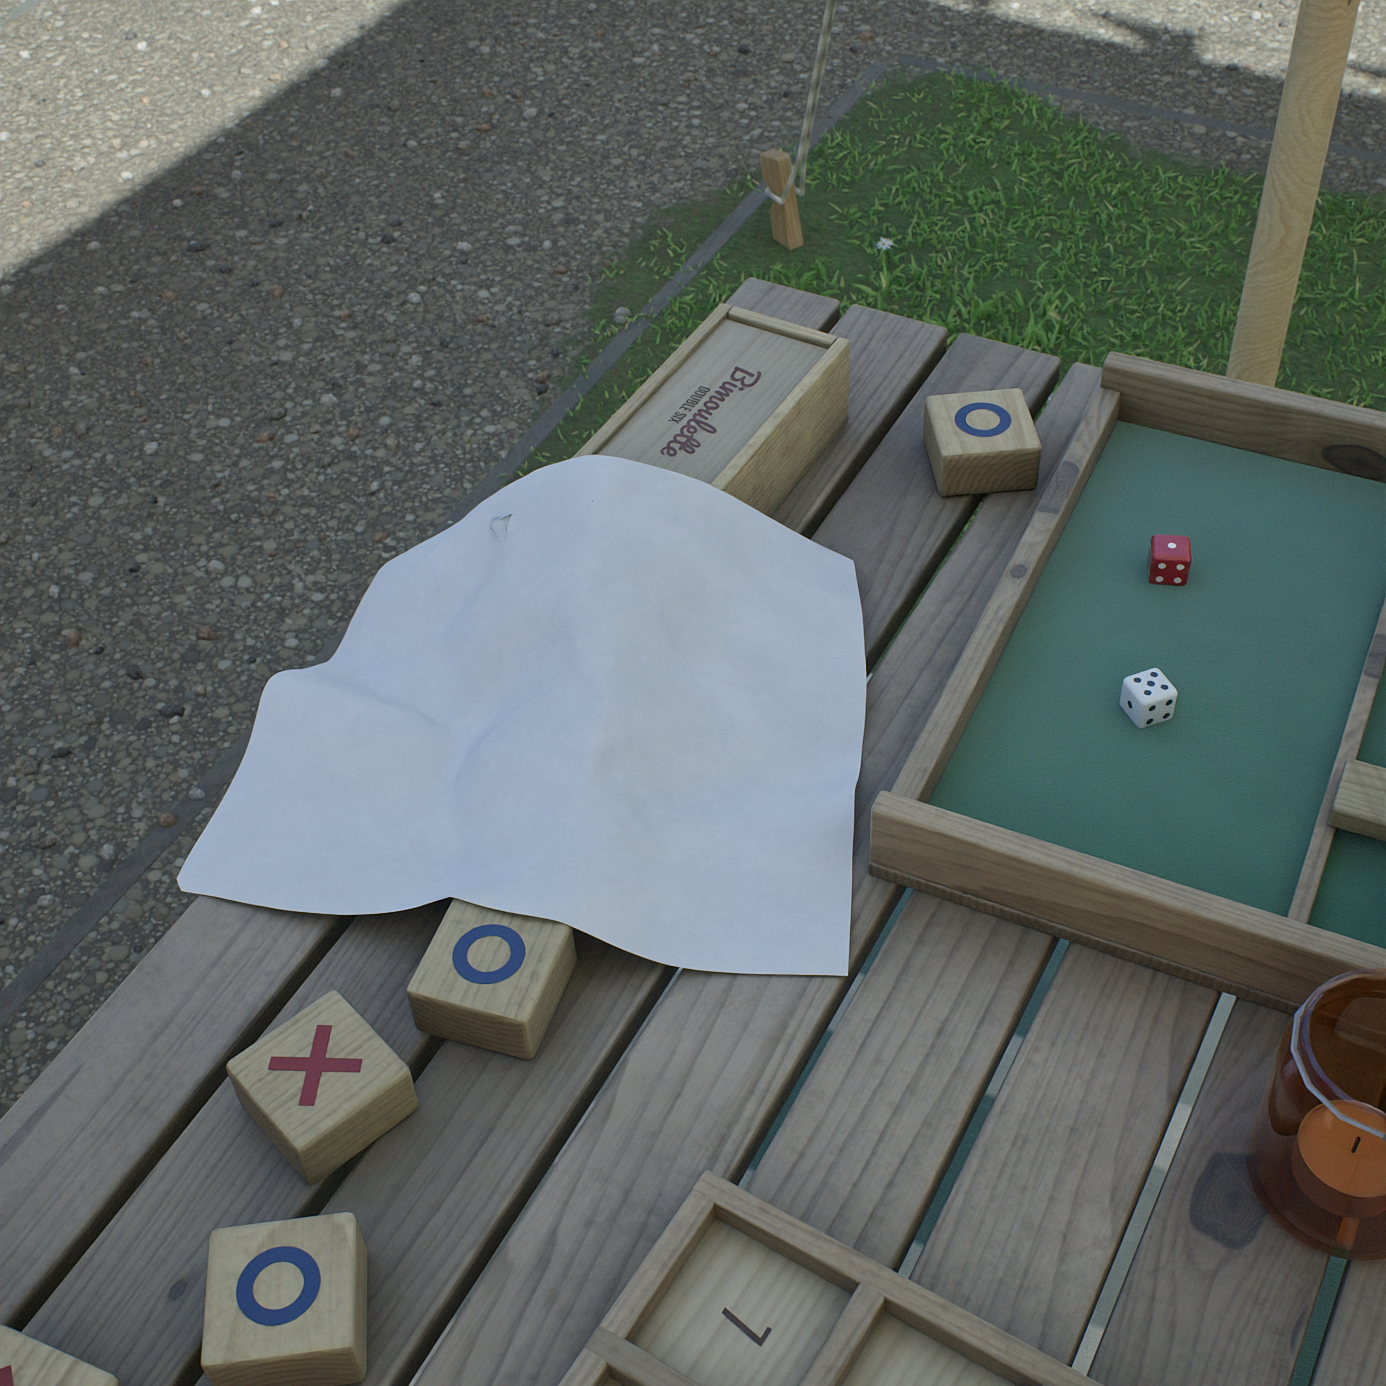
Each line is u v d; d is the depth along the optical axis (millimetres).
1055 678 816
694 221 1969
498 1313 631
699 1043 703
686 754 789
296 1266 616
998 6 2283
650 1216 653
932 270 1884
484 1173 668
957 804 768
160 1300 639
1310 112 1263
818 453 942
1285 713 795
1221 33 2208
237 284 1924
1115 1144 665
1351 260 1863
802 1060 703
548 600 806
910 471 935
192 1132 685
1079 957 723
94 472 1713
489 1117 684
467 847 768
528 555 822
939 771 772
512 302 1878
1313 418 891
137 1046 713
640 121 2123
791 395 898
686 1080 692
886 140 2069
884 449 949
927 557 890
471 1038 700
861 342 1015
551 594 806
